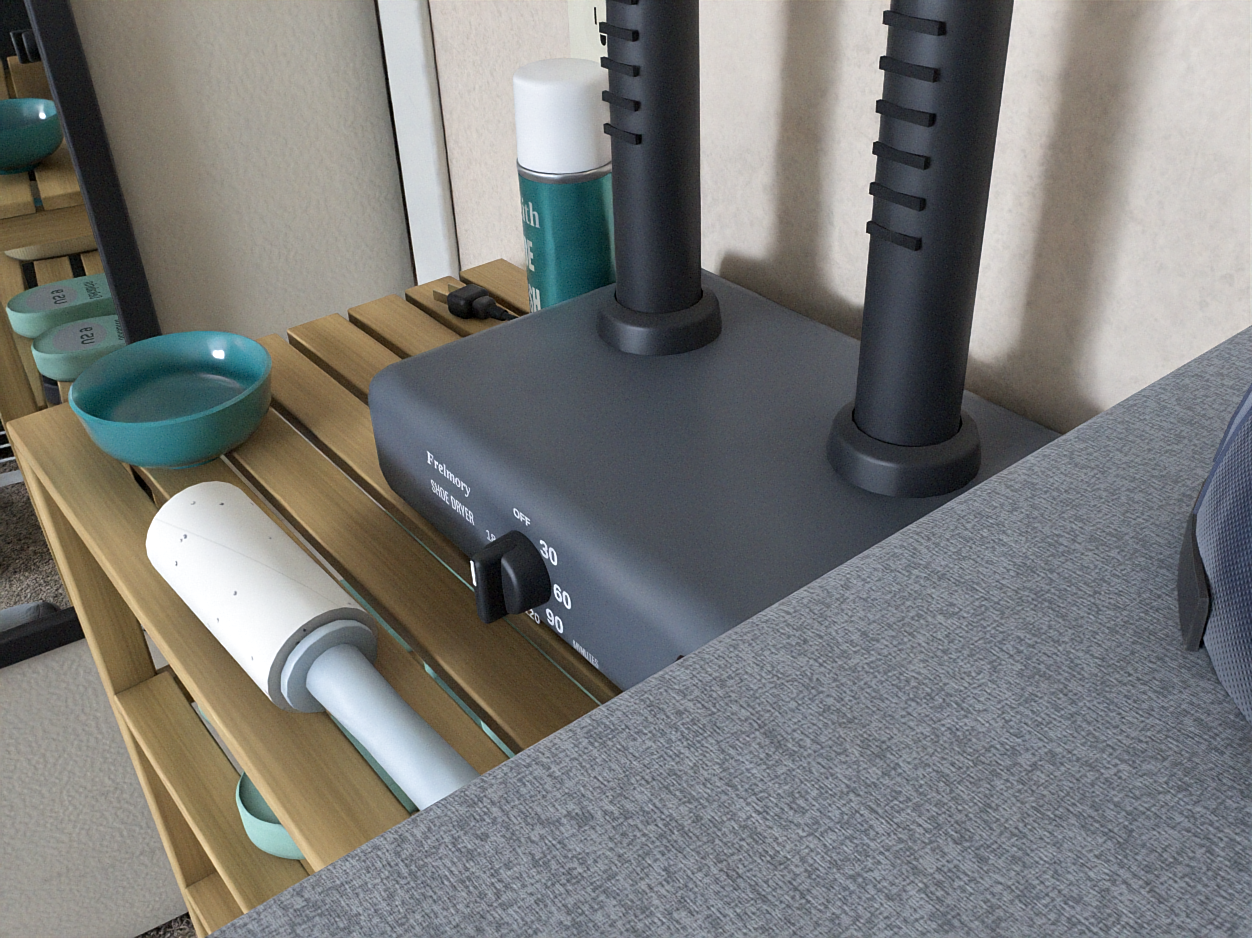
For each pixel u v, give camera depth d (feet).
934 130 1.260
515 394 1.717
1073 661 0.779
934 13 1.200
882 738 0.729
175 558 1.592
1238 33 1.350
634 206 1.714
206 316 2.984
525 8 2.420
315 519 1.902
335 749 1.491
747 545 1.405
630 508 1.475
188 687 1.621
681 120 1.650
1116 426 1.014
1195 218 1.470
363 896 0.647
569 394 1.712
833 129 1.885
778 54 1.919
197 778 2.284
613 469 1.548
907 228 1.327
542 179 2.002
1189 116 1.429
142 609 1.731
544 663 1.608
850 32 1.787
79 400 1.985
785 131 1.970
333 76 2.883
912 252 1.338
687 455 1.570
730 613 1.307
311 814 1.407
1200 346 1.528
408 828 0.686
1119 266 1.577
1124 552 0.872
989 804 0.685
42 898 3.515
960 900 0.632
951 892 0.637
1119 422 1.019
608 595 1.416
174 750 2.346
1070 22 1.505
